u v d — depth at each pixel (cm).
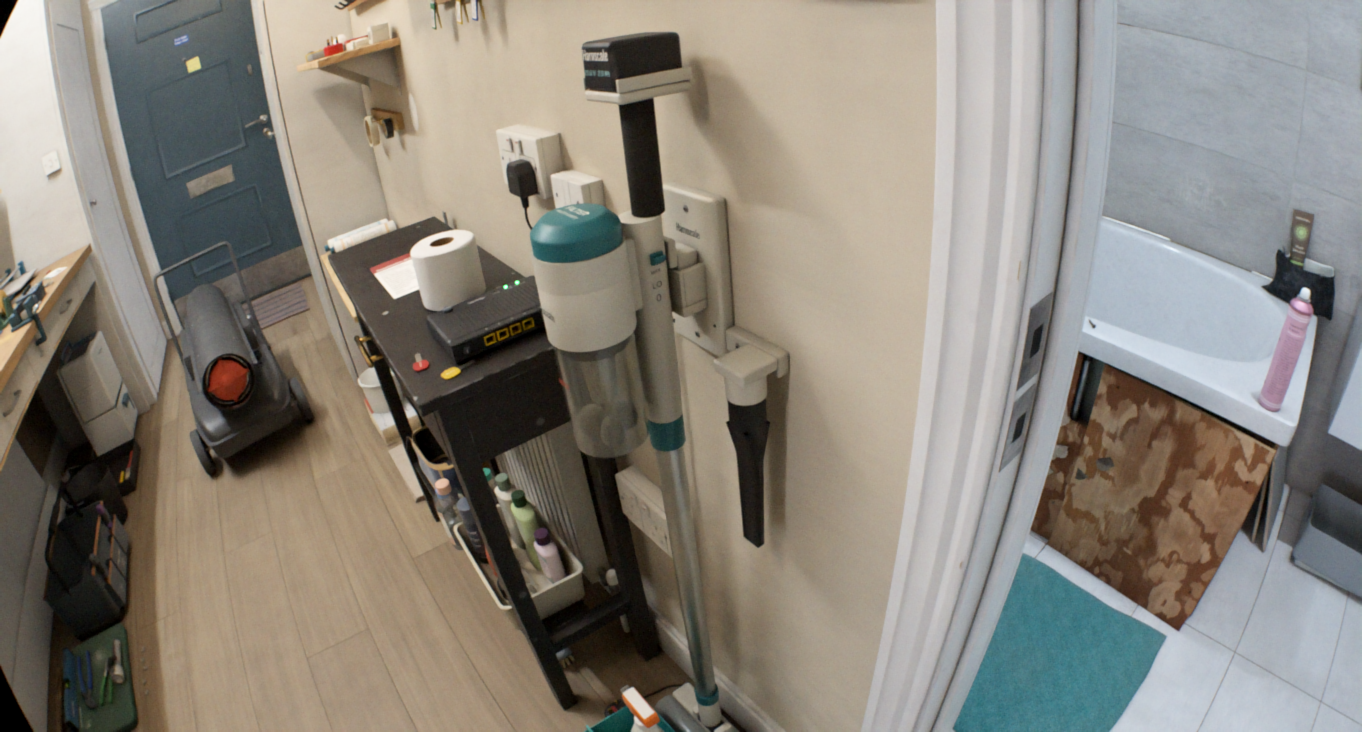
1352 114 100.0
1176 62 138.5
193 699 115.7
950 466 52.0
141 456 205.9
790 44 50.1
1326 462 133.8
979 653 69.4
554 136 86.5
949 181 42.0
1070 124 38.0
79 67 197.8
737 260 67.1
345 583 154.7
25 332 116.2
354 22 171.4
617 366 100.0
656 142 60.8
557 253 57.3
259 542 167.0
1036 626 129.2
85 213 193.9
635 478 106.6
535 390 94.0
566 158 88.3
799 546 78.3
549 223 58.0
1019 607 134.7
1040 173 38.0
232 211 309.0
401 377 87.2
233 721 112.8
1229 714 95.6
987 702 115.2
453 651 137.3
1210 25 125.0
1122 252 170.9
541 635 111.7
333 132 187.2
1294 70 109.9
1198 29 128.5
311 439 212.3
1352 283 115.3
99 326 209.1
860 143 48.9
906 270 50.3
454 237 104.3
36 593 124.5
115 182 252.8
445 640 140.0
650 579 127.7
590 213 59.1
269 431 198.1
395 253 131.0
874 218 50.9
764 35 51.8
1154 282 164.1
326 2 167.5
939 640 61.8
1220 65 127.9
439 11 108.5
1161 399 113.4
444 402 83.1
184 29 249.2
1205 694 102.1
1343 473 128.9
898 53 42.7
